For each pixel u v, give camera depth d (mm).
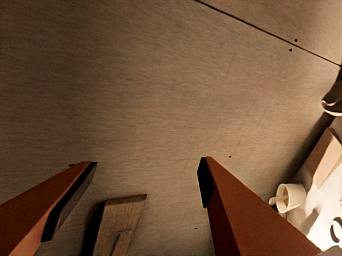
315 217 581
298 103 547
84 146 334
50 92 271
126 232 476
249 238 53
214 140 472
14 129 275
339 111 533
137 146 382
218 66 370
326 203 561
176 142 421
